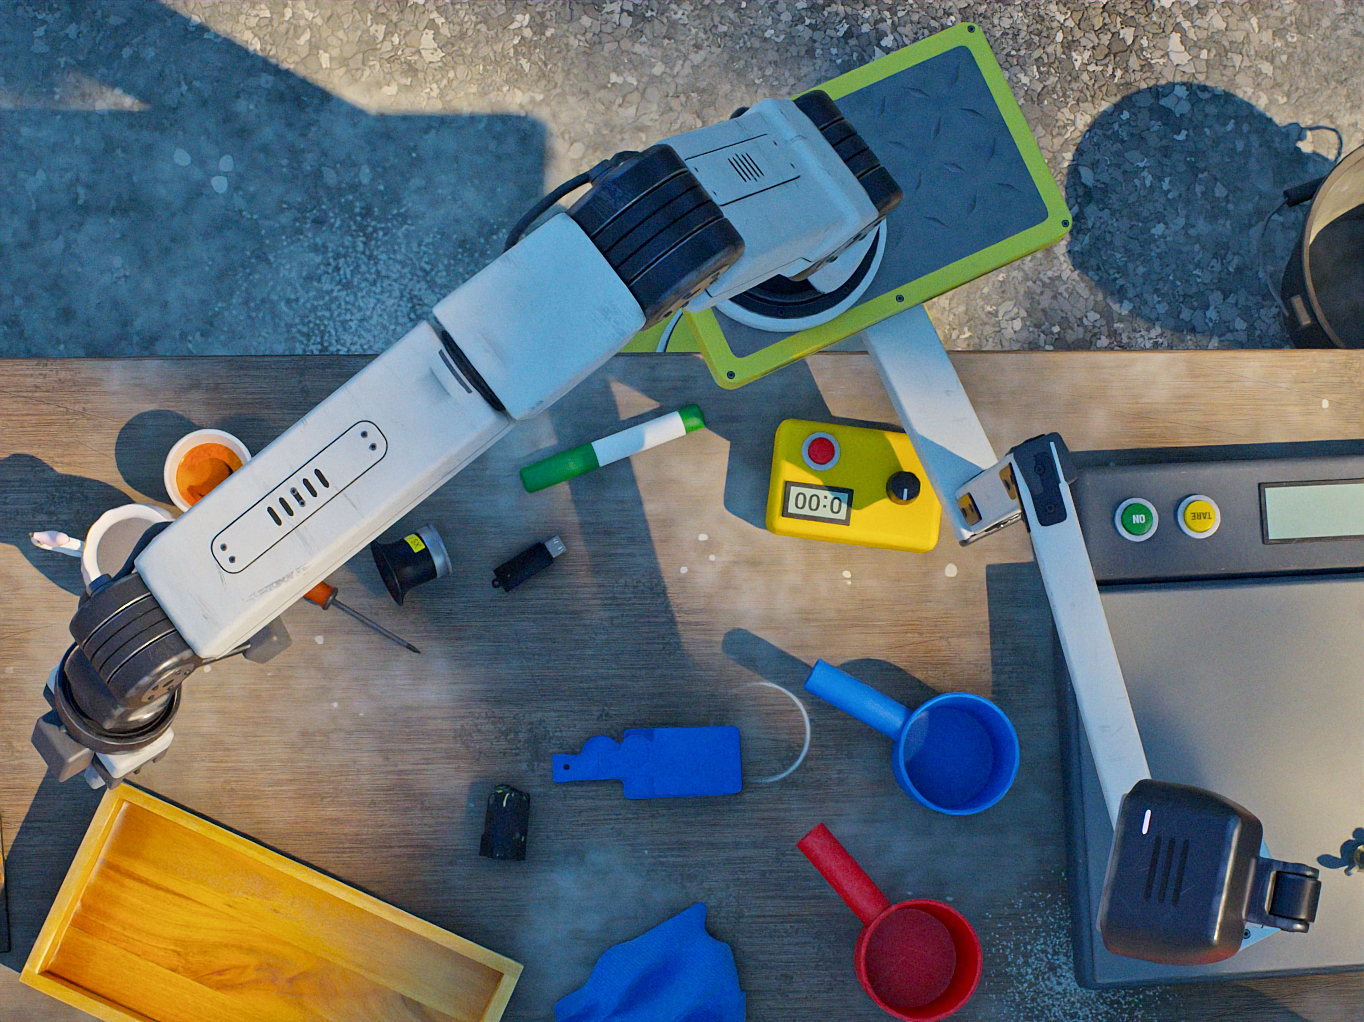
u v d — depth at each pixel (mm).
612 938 2175
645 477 2214
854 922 2191
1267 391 2259
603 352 1607
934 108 2096
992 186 2093
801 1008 2181
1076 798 2166
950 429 2095
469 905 2169
